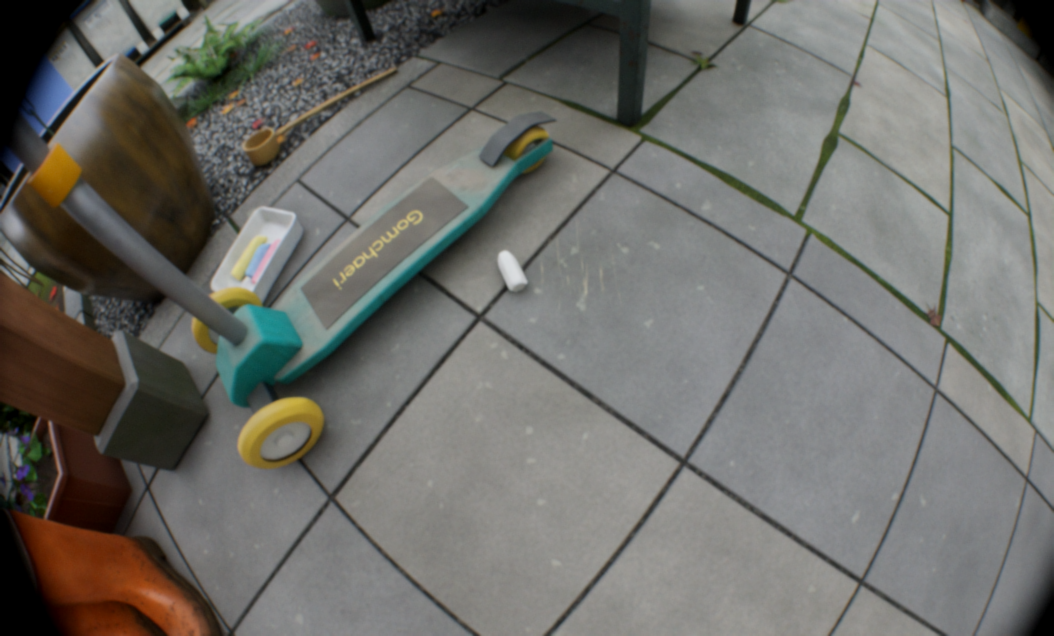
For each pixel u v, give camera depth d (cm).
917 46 81.0
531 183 61.3
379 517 44.8
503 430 47.8
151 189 45.7
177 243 57.1
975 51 86.2
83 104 28.3
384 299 50.2
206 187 64.7
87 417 31.7
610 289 53.5
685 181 59.5
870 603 34.4
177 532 44.2
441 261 57.2
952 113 66.8
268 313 45.8
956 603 30.8
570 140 64.4
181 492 46.7
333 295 49.4
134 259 24.6
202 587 41.2
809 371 47.0
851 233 54.2
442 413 49.1
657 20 80.3
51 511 29.3
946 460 39.4
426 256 51.0
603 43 76.6
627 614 38.6
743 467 43.6
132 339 42.6
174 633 33.1
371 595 41.0
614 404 48.0
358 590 41.2
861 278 51.1
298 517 45.0
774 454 43.7
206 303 34.5
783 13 83.3
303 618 39.7
